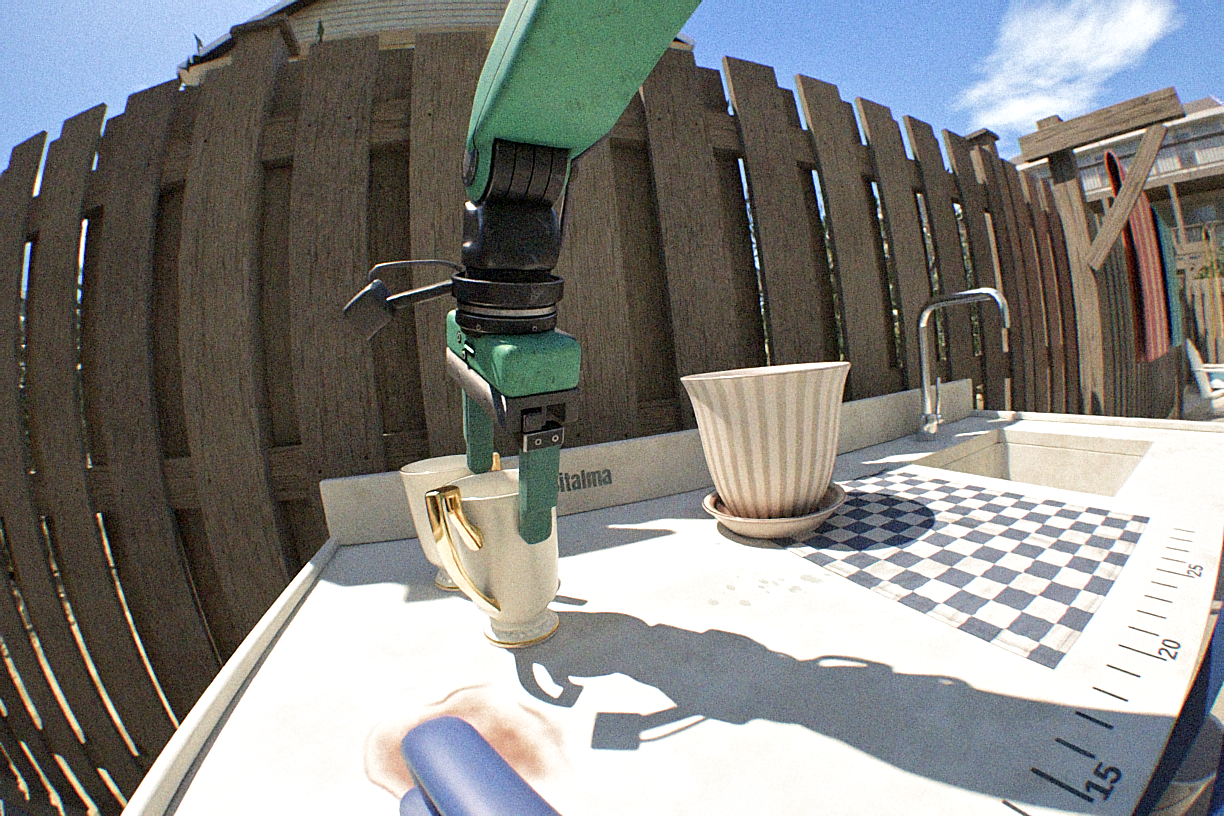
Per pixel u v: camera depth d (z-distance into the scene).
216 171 0.564
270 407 0.667
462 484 0.342
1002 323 0.576
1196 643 0.098
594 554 0.470
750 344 0.944
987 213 1.270
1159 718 0.080
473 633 0.321
